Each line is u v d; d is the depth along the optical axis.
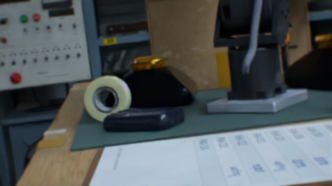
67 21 2.845
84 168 0.638
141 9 3.448
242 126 0.738
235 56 0.829
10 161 3.138
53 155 0.716
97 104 0.878
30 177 0.627
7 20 2.826
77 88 1.358
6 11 2.822
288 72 0.993
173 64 1.070
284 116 0.768
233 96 0.842
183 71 1.072
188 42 1.066
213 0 1.059
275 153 0.589
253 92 0.824
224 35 0.877
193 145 0.662
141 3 3.444
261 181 0.505
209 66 1.071
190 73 1.072
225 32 0.881
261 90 0.823
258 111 0.806
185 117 0.840
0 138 2.873
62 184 0.586
